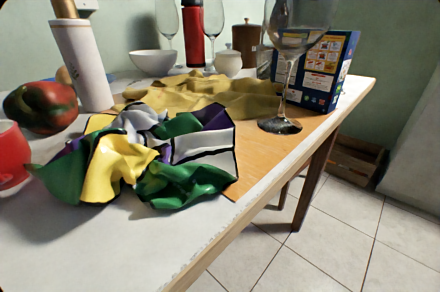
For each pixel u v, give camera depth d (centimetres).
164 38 77.3
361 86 51.1
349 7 122.3
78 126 30.6
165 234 14.6
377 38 119.4
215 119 23.5
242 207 16.8
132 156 18.1
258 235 96.5
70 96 28.6
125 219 15.7
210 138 21.3
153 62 55.8
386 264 84.0
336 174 132.3
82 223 15.4
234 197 17.6
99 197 14.1
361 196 118.2
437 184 95.2
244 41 66.7
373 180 130.5
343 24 127.8
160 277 12.1
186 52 70.9
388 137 136.3
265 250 89.9
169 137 23.6
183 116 25.6
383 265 83.6
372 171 115.6
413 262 84.4
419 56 110.3
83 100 34.0
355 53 129.8
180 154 22.2
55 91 25.9
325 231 98.1
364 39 123.7
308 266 83.6
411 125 100.7
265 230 98.8
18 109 25.4
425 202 101.6
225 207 16.8
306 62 33.1
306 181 81.3
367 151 139.1
